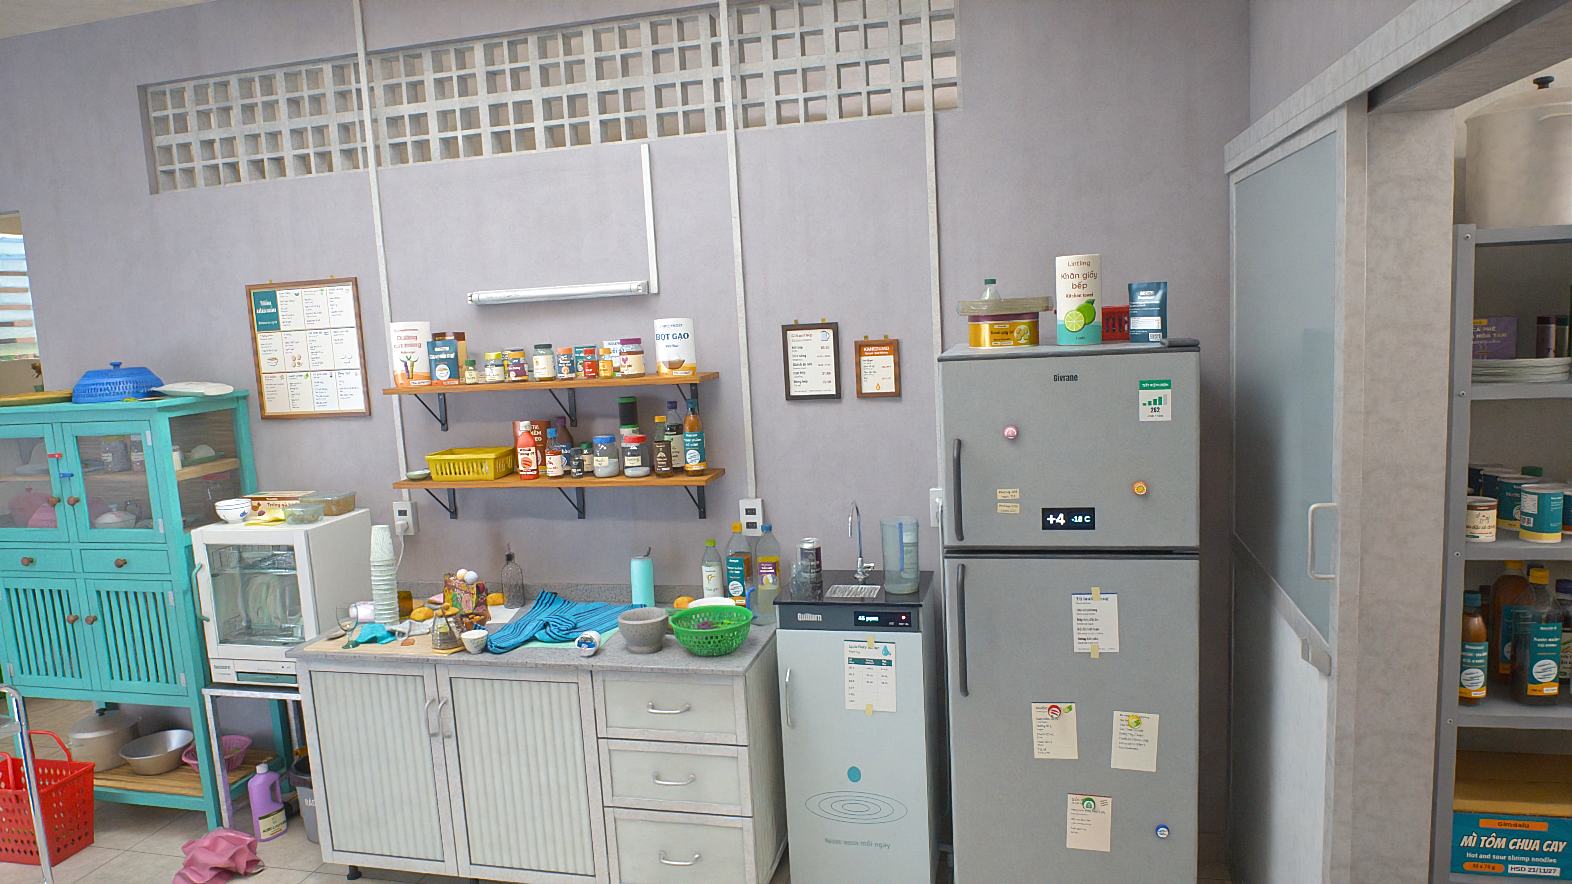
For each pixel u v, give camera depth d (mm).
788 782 3041
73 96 3781
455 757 3090
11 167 3898
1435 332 1882
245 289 3699
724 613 3066
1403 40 1467
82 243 3865
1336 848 1973
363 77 3463
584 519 3514
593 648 2950
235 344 3759
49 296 3940
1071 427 2405
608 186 3322
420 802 3157
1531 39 1289
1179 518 2375
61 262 3903
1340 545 1894
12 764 3712
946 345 3134
